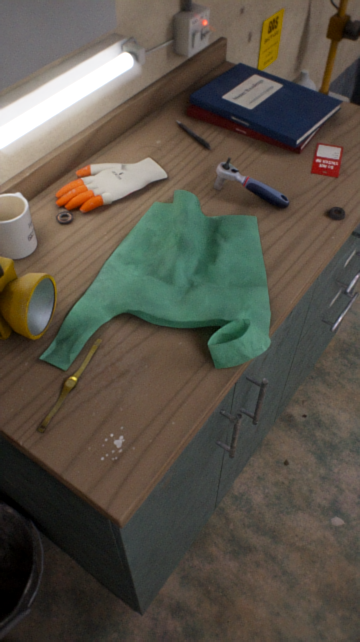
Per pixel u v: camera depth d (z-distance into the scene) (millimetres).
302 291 988
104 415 817
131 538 901
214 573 1518
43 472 876
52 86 1011
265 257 1026
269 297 964
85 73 1065
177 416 816
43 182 1135
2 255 1020
